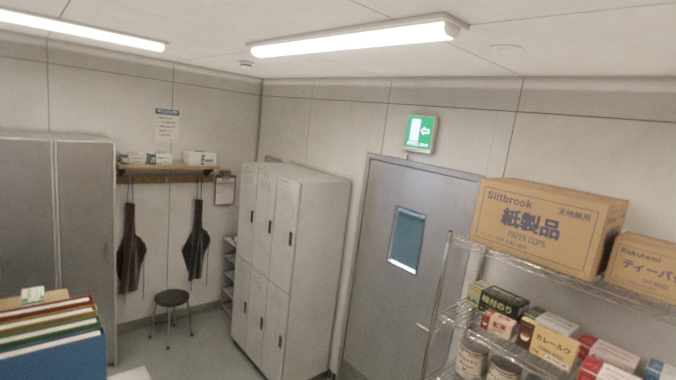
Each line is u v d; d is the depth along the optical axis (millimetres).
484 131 2041
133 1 1334
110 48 2825
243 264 3231
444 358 2289
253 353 3162
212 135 3622
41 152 2377
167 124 3320
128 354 3182
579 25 996
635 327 1560
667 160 1460
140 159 3079
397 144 2514
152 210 3407
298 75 3141
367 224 2770
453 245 2223
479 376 1948
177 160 3454
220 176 3739
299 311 2803
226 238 3915
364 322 2838
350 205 2897
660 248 1243
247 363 3269
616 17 900
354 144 2834
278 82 3612
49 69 2682
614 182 1598
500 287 2008
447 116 2213
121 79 3002
